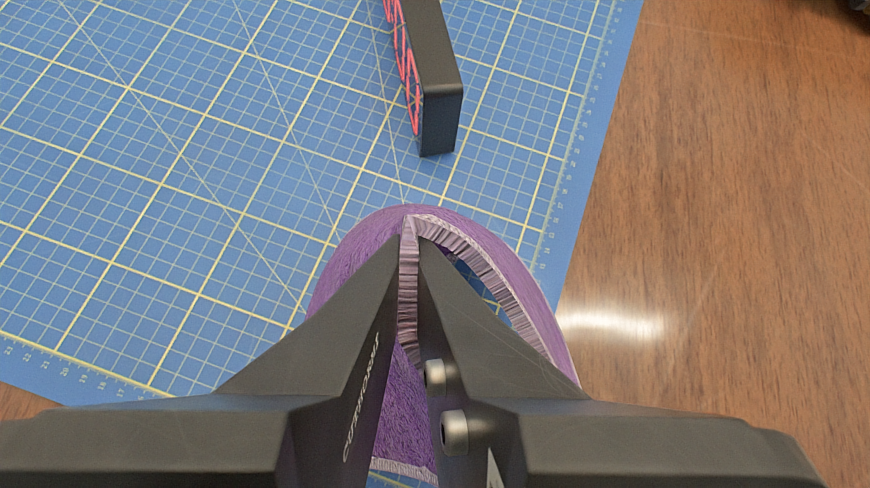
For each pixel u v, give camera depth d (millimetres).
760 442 51
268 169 324
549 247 317
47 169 315
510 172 333
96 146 323
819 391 298
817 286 321
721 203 337
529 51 369
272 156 327
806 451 286
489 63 363
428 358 106
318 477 66
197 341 285
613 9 387
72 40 349
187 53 351
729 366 300
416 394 155
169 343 283
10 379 273
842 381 301
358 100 346
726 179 344
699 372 297
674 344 302
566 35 376
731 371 299
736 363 301
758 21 395
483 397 73
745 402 293
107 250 300
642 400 290
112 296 291
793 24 395
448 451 75
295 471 56
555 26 378
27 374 274
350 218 316
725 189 341
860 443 289
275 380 75
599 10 386
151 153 323
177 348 283
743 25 392
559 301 307
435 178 329
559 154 340
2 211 304
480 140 341
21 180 312
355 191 322
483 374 78
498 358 82
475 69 361
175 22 360
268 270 301
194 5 366
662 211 333
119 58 346
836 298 319
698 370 298
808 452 286
